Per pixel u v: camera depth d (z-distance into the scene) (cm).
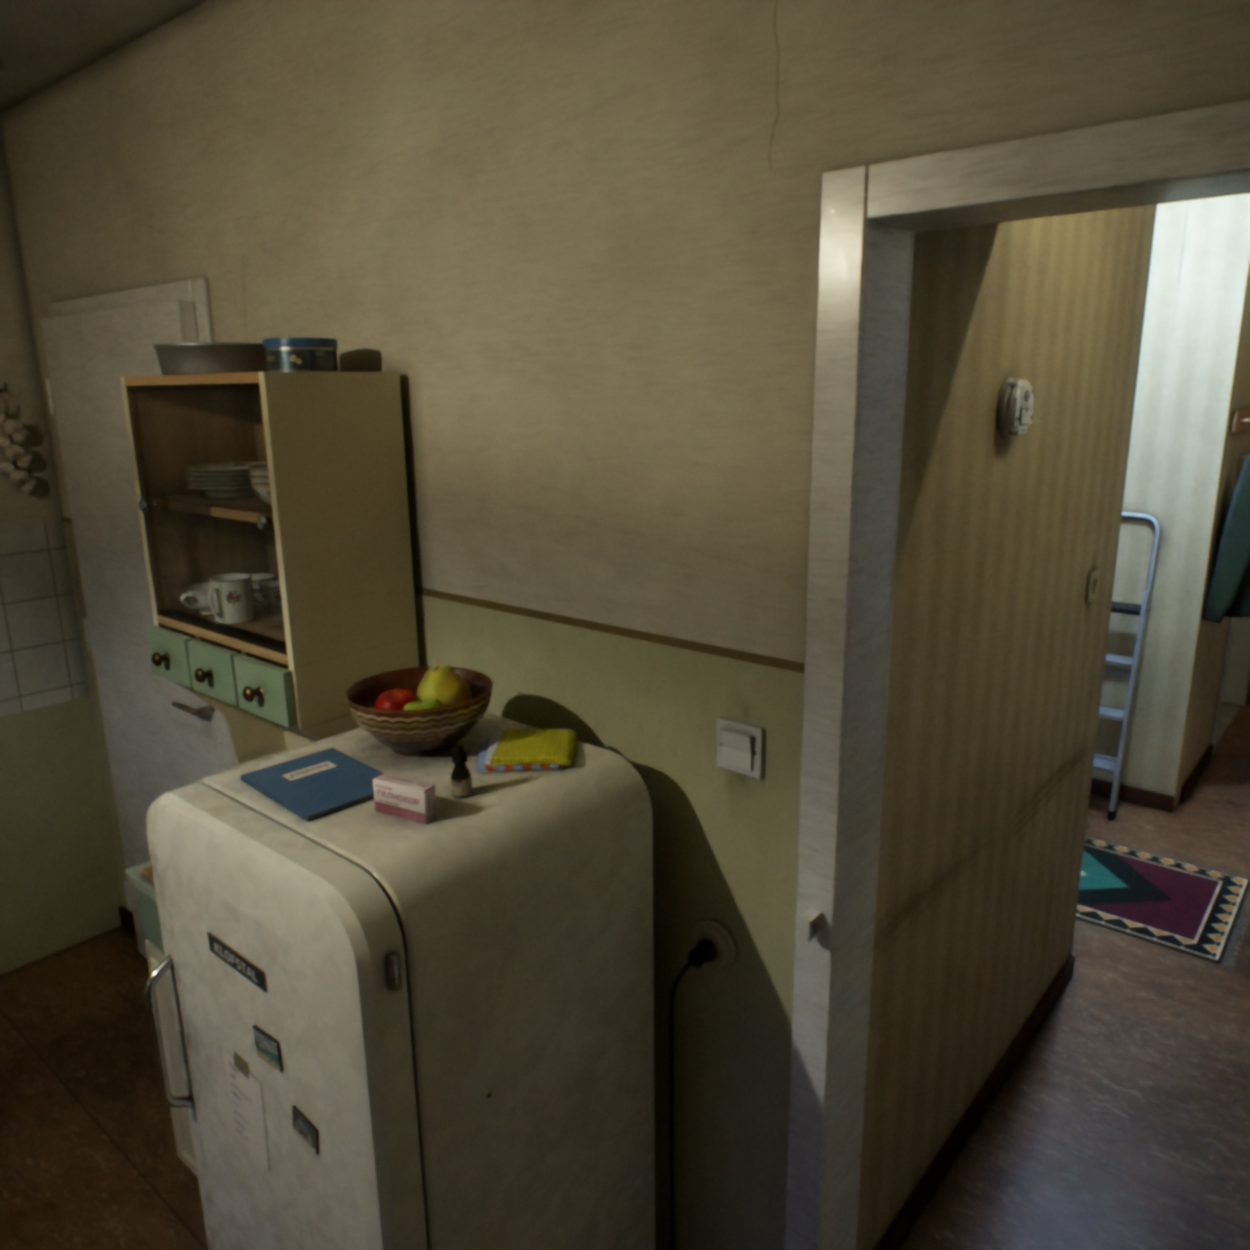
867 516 126.0
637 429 144.0
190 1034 143.4
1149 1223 211.8
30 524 295.1
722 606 140.1
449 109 156.5
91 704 316.5
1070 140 98.2
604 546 153.0
